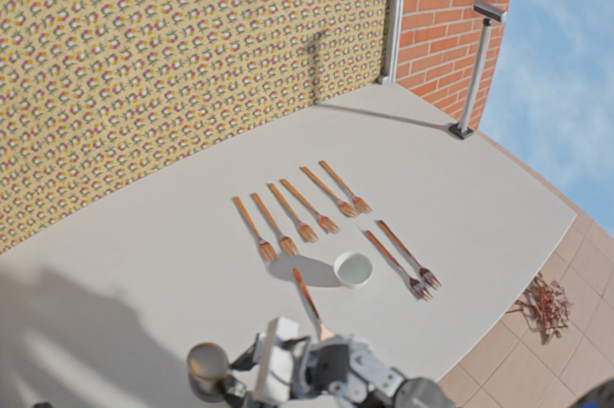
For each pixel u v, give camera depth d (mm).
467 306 593
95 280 638
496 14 663
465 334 554
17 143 572
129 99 707
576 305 1317
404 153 897
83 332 552
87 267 660
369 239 712
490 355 1225
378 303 612
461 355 527
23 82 511
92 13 531
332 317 596
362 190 808
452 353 532
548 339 1212
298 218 747
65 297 602
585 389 998
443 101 1761
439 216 748
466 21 1456
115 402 462
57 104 596
